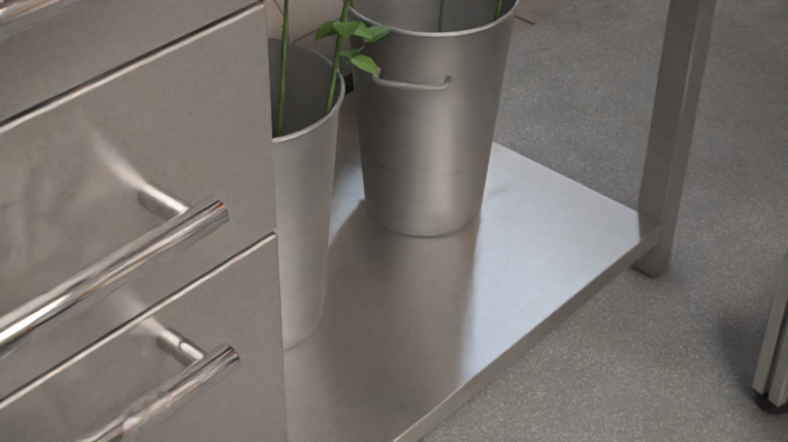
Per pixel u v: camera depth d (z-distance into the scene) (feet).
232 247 3.222
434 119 4.902
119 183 2.831
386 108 4.928
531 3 7.525
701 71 5.039
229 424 3.536
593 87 6.799
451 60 4.734
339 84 4.374
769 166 6.244
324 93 4.543
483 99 4.941
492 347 4.785
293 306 4.635
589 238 5.306
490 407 4.952
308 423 4.473
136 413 2.921
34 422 2.947
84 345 2.965
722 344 5.246
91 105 2.675
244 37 2.936
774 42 7.195
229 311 3.323
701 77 5.063
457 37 4.673
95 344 3.004
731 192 6.073
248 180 3.160
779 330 4.732
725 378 5.091
